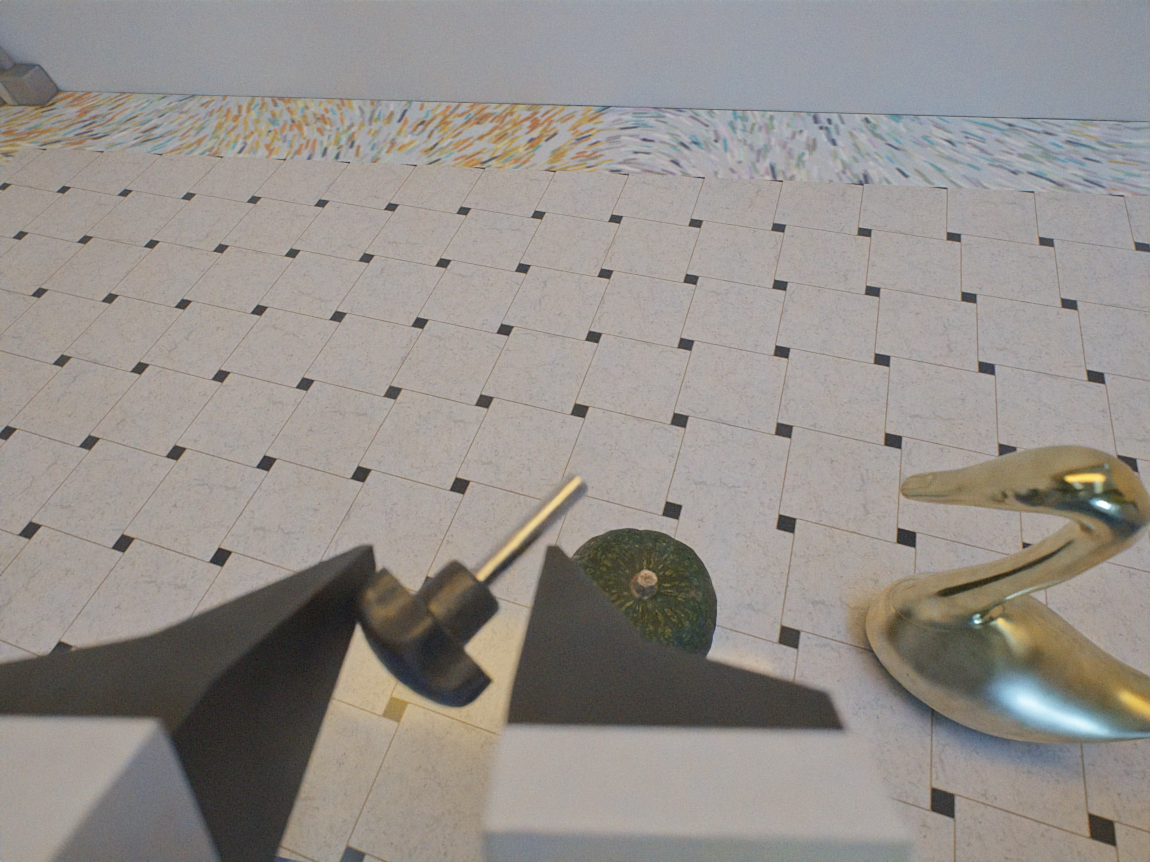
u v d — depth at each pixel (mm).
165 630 88
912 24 462
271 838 88
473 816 261
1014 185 461
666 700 70
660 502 334
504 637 300
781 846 53
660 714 68
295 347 412
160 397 396
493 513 337
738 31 485
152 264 468
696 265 431
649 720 67
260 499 350
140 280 458
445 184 499
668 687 72
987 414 352
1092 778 254
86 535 345
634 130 529
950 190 458
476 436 365
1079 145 482
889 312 397
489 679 116
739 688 71
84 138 576
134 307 443
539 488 343
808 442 349
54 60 600
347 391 389
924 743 265
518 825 54
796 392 368
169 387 400
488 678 116
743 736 62
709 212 461
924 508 323
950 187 464
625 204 472
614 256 441
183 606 319
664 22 488
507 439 362
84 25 566
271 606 96
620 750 61
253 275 454
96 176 536
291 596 100
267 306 435
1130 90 476
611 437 359
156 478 362
